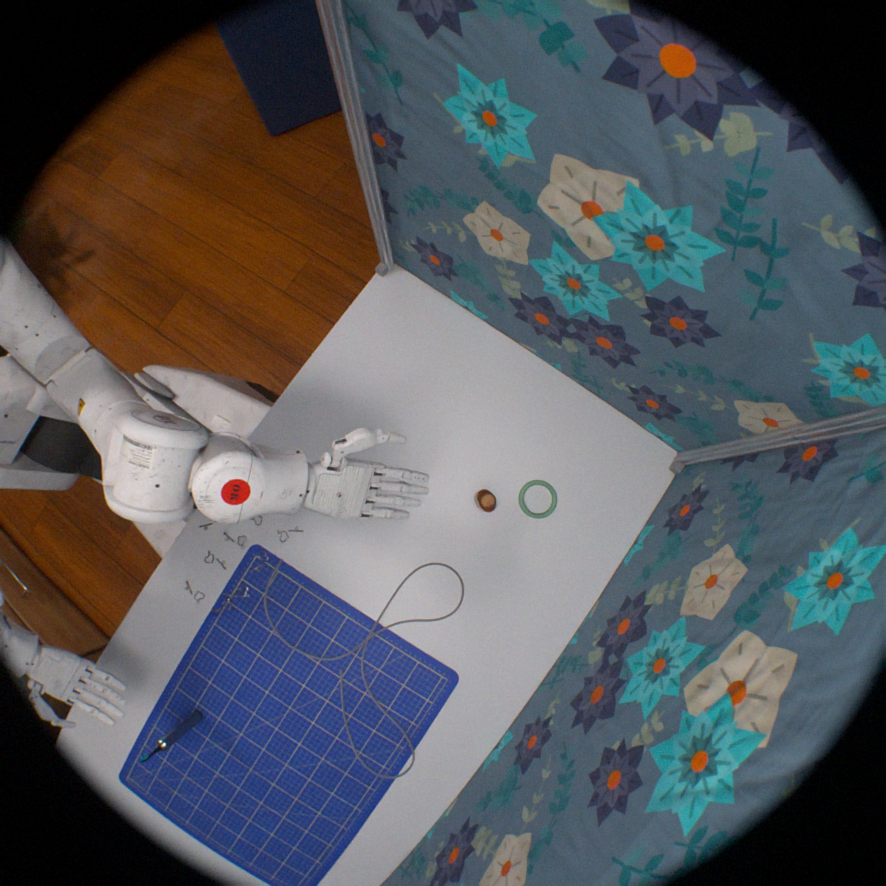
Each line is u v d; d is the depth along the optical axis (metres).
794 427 0.495
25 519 1.489
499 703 0.733
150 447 0.371
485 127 0.403
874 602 0.280
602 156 0.354
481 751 0.721
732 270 0.372
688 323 0.475
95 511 1.495
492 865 0.483
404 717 0.726
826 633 0.310
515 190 0.462
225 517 0.417
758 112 0.235
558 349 0.736
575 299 0.577
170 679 0.731
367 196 0.629
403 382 0.805
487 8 0.282
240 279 1.610
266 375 1.561
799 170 0.251
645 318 0.519
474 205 0.530
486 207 0.519
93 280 1.615
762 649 0.366
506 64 0.324
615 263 0.468
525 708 0.723
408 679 0.735
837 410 0.424
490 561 0.764
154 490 0.381
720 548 0.526
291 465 0.463
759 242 0.327
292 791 0.707
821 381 0.408
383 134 0.503
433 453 0.788
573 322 0.632
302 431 0.793
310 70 1.460
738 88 0.229
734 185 0.299
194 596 0.752
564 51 0.285
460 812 0.657
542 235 0.503
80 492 1.504
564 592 0.757
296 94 1.537
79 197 1.672
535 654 0.744
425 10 0.311
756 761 0.290
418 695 0.732
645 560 0.688
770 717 0.309
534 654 0.744
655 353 0.569
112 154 1.701
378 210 0.658
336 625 0.747
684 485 0.726
